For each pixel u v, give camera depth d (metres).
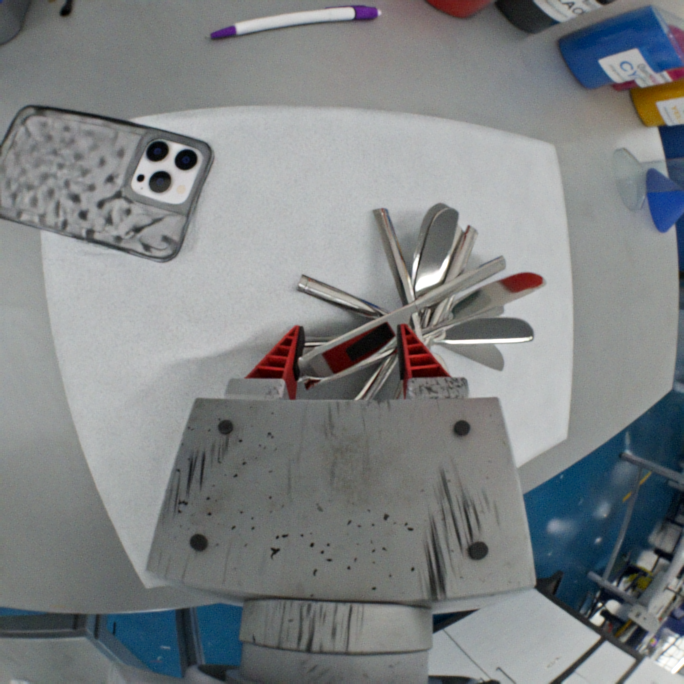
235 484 0.122
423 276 0.233
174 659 1.038
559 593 2.094
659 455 2.473
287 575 0.098
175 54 0.177
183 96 0.186
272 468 0.126
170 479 0.123
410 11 0.230
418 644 0.082
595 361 0.368
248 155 0.207
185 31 0.175
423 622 0.089
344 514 0.112
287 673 0.071
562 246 0.320
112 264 0.188
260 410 0.145
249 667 0.078
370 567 0.099
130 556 0.209
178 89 0.184
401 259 0.229
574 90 0.316
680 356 2.362
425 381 0.159
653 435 2.279
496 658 1.129
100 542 0.201
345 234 0.238
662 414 2.311
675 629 2.166
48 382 0.181
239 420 0.142
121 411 0.201
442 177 0.259
